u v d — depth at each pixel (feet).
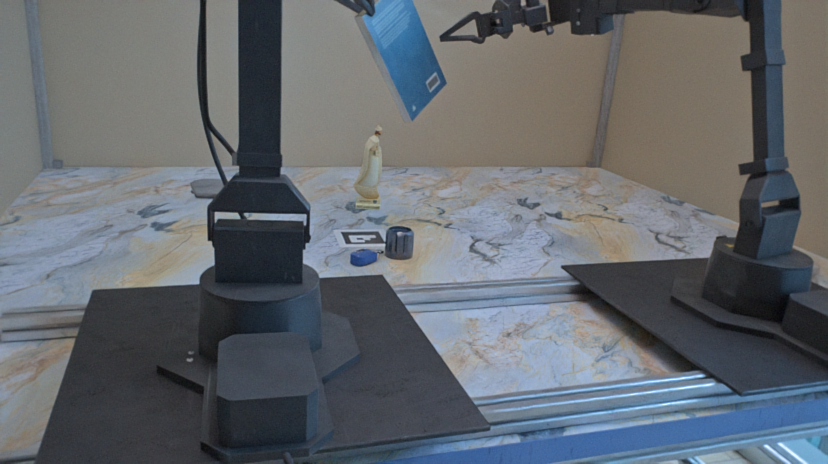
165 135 5.257
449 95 5.862
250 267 2.209
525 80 6.035
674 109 5.479
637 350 2.806
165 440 1.826
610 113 6.321
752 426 2.454
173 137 5.280
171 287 2.804
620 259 3.920
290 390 1.783
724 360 2.512
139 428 1.869
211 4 5.050
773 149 2.835
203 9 2.078
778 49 2.818
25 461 1.759
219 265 2.192
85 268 3.241
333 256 3.637
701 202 5.224
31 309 2.565
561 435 2.182
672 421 2.317
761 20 2.768
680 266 3.508
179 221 4.033
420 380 2.221
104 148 5.154
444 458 2.061
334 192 4.933
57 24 4.789
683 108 5.378
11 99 4.205
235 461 1.750
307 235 2.209
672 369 2.667
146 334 2.396
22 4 4.573
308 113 5.541
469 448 2.081
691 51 5.270
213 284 2.192
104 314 2.524
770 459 6.239
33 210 4.043
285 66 5.362
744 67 2.822
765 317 2.827
